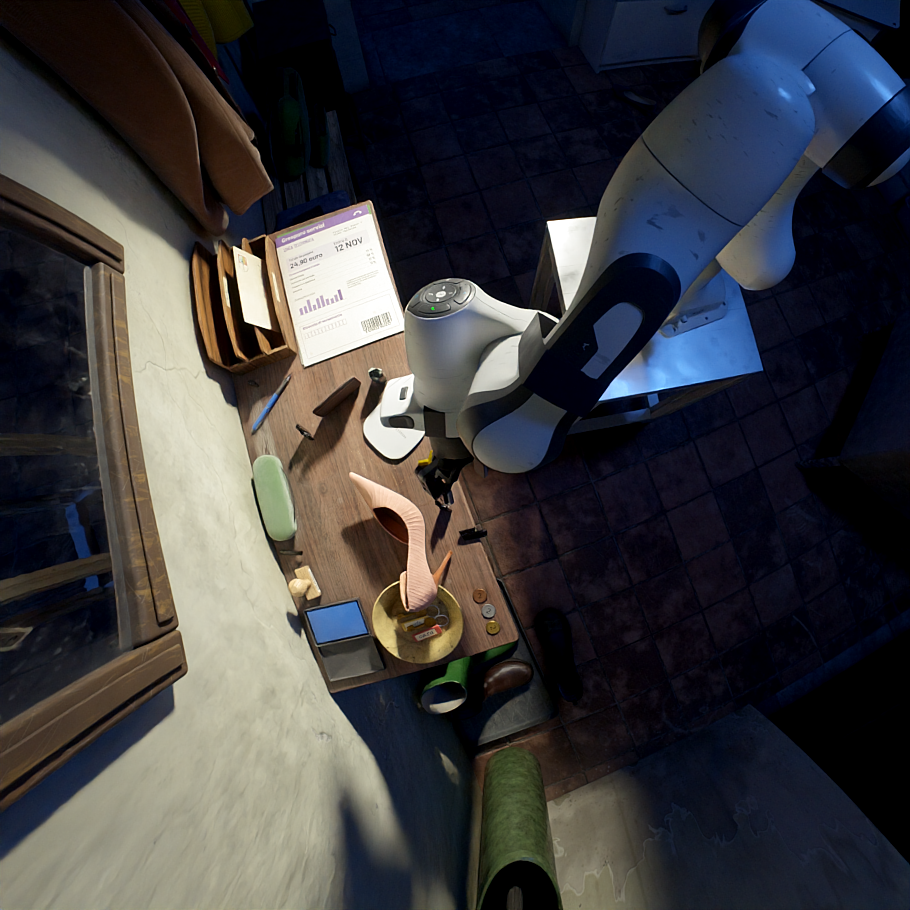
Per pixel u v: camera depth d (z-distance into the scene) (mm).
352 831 621
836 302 1948
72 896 339
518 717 1392
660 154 333
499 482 1630
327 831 571
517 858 913
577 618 1517
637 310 357
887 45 1772
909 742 1168
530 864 1076
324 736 641
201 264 812
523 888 1033
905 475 1207
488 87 2106
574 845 1134
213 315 813
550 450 439
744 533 1642
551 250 1035
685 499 1662
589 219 1035
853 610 1577
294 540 795
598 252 366
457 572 809
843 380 1846
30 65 521
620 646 1497
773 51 319
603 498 1643
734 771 1179
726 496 1676
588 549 1589
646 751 1385
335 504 823
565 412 412
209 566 562
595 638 1501
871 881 898
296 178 1425
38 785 326
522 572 1550
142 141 605
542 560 1567
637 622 1526
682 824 1084
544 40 2237
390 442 858
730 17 329
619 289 349
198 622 490
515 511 1610
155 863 381
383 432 862
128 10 501
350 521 817
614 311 358
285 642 667
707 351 973
